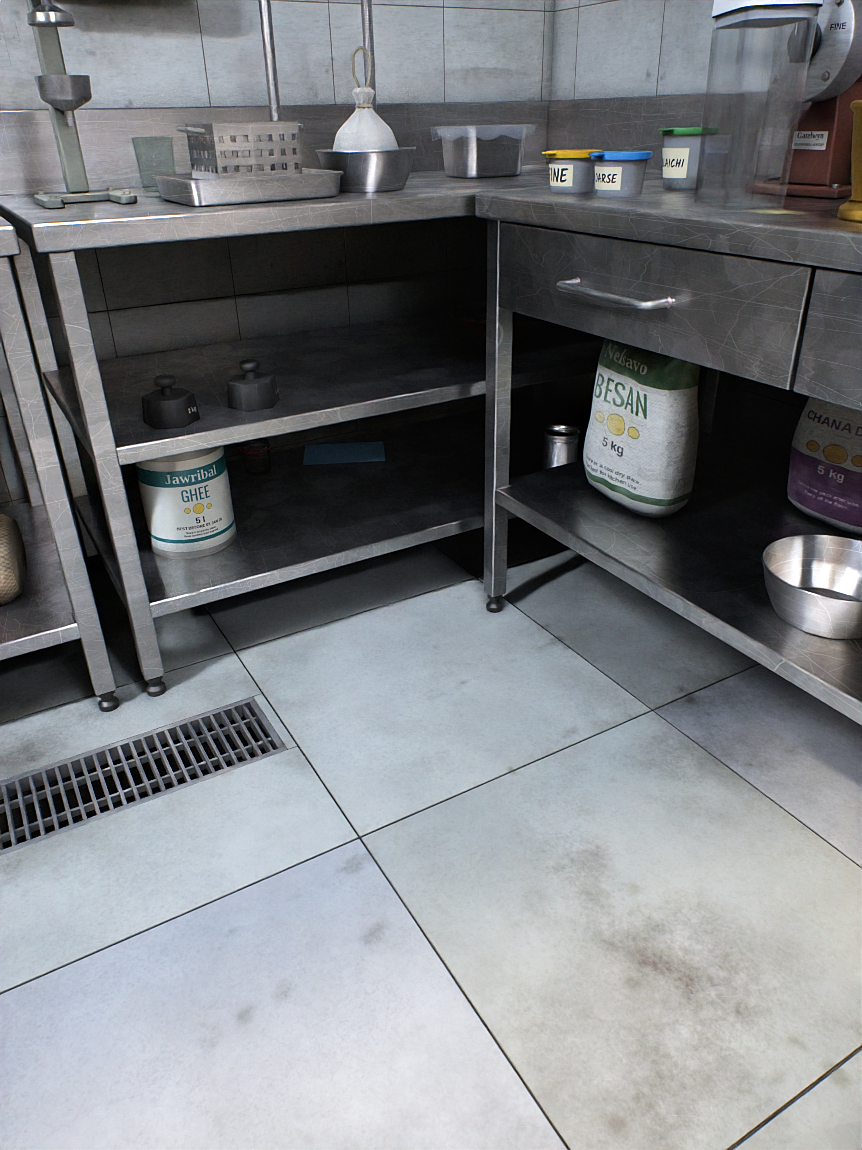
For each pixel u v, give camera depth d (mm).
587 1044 988
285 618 1852
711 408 1939
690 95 1809
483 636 1769
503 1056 978
